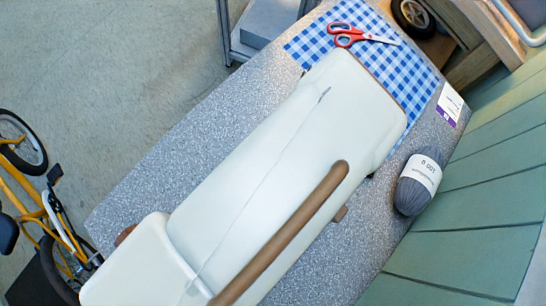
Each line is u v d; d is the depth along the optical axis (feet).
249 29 3.750
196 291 0.597
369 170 0.744
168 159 1.588
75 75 4.115
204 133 1.654
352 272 1.555
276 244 0.545
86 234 3.530
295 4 3.972
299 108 0.723
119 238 0.729
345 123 0.729
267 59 1.831
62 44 4.233
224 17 3.270
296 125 0.710
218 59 4.489
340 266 1.556
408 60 1.997
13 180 3.500
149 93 4.200
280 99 1.768
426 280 1.103
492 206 1.017
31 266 3.201
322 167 0.691
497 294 0.678
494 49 1.721
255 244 0.626
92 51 4.267
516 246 0.734
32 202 3.483
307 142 0.702
